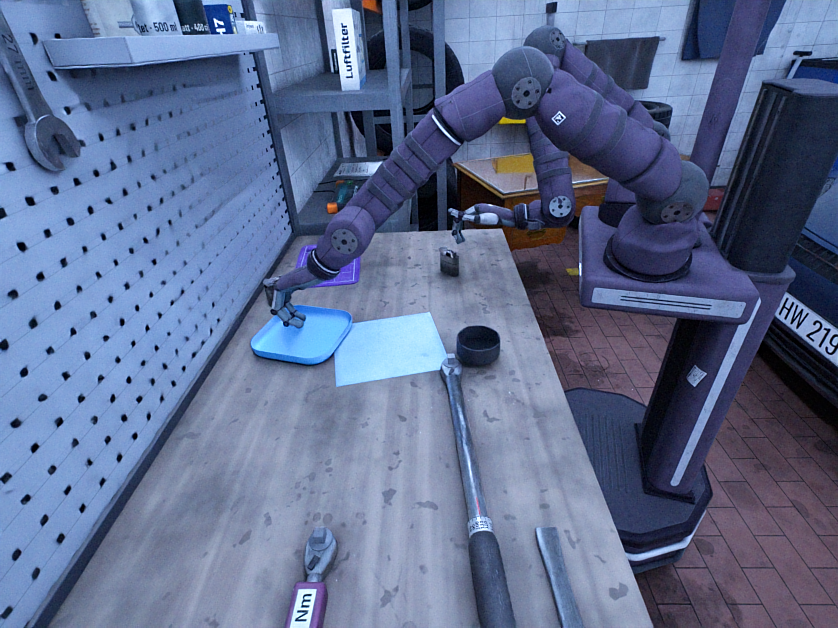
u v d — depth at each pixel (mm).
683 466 1204
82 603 505
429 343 890
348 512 584
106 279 593
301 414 740
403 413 731
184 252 779
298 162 1542
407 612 481
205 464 661
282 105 1246
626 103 1016
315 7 1849
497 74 637
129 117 649
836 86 776
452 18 3233
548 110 648
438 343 889
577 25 3248
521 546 536
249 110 1079
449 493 601
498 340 814
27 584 471
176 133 766
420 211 3619
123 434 616
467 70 3416
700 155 894
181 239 772
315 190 1743
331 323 964
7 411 453
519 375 798
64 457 520
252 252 1071
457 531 556
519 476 619
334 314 975
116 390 606
